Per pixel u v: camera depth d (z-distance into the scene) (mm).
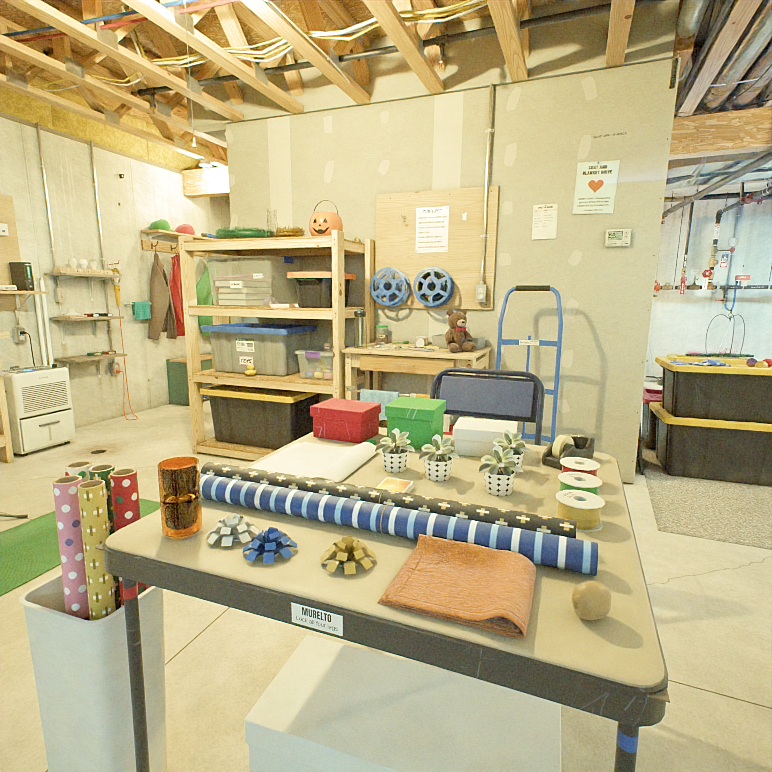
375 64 3109
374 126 3193
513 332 3081
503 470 1014
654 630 625
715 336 6278
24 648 1588
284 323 3677
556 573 742
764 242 5952
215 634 1644
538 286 2799
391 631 639
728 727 1325
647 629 623
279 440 3294
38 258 3747
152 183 4658
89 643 929
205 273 5255
